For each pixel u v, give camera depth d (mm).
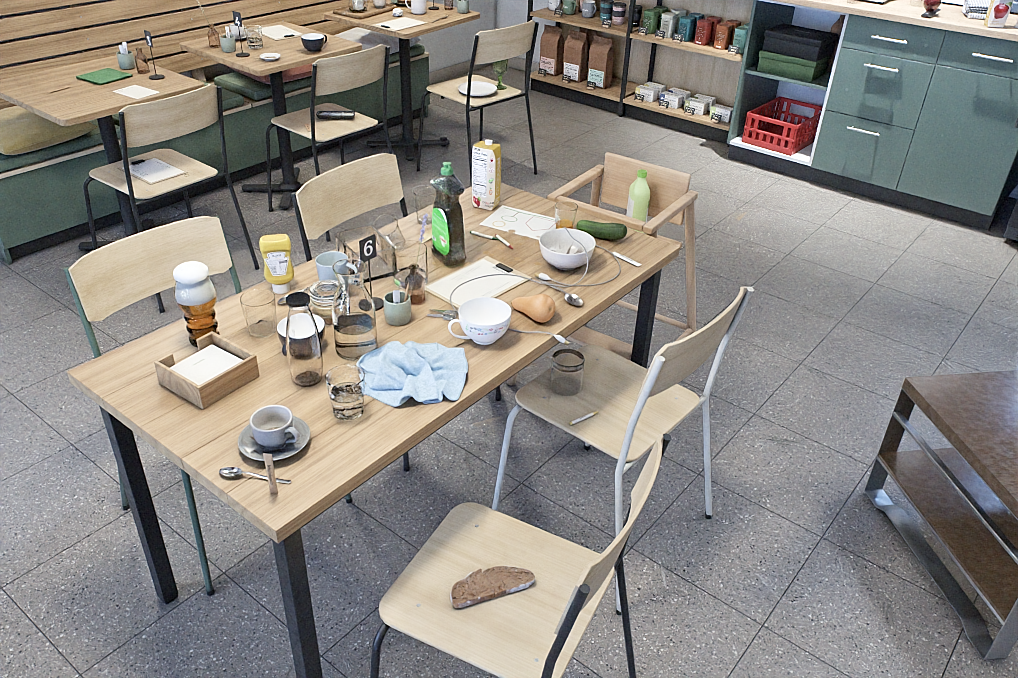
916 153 4164
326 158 4718
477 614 1659
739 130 4829
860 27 4085
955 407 2265
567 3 5427
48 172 3604
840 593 2292
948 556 2414
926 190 4207
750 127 4771
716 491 2603
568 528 2459
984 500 2374
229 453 1603
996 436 2169
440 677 2047
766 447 2781
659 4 5269
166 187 3270
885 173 4297
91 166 3738
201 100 3167
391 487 2579
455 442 2759
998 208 4389
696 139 5117
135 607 2195
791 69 4448
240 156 4323
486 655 1584
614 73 5709
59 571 2286
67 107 3142
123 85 3370
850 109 4274
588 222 2375
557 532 2445
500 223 2446
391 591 1700
